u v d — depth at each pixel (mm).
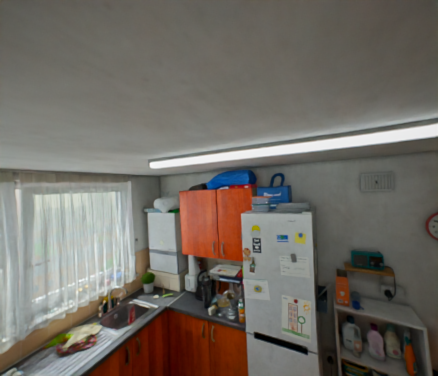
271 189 1938
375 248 1849
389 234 1802
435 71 419
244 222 1700
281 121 670
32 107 487
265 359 1660
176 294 2383
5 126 617
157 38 279
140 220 2621
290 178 2151
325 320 2048
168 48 299
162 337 2114
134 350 1816
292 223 1532
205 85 410
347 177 1924
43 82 382
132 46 292
